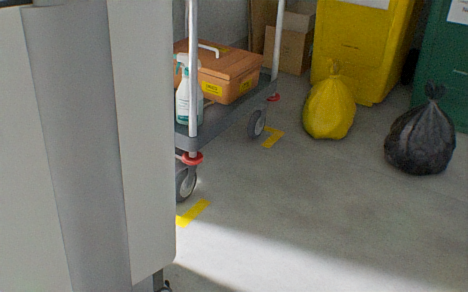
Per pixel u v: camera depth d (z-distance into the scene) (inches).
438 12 74.71
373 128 81.97
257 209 61.40
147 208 33.42
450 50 76.37
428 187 67.47
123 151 29.62
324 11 84.94
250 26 100.13
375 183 67.71
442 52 77.19
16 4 21.50
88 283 31.57
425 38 77.89
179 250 54.33
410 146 67.33
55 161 25.98
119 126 28.55
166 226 35.77
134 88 28.13
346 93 75.37
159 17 27.23
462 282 52.14
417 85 82.05
